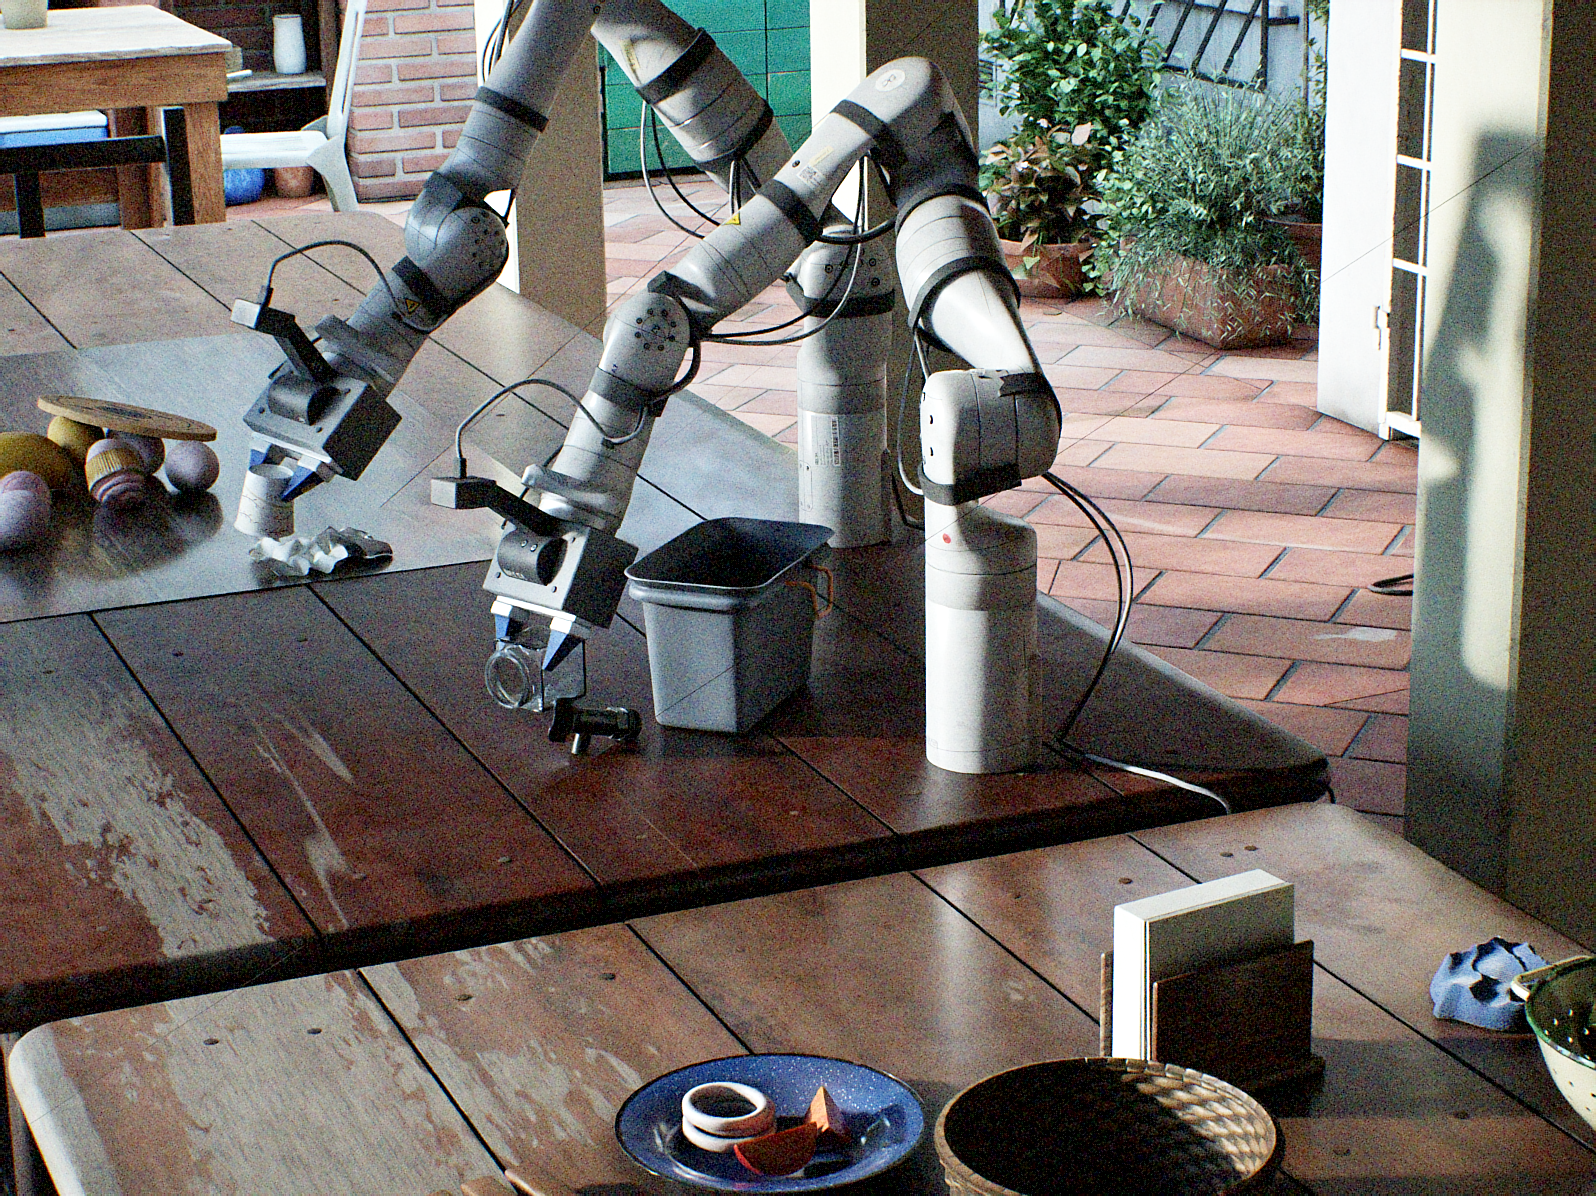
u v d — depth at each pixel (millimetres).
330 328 2954
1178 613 5703
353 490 3529
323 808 2577
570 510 2780
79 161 5486
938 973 2276
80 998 2260
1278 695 5257
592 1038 2182
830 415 3242
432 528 3373
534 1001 2242
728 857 2457
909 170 2869
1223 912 2061
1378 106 6763
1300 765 2638
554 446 3714
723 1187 1926
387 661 2941
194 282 4710
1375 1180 1964
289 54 10045
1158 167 7780
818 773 2644
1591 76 3082
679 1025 2200
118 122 8201
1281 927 2090
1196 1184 1931
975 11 4587
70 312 4500
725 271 2812
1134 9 9320
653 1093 2054
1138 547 6114
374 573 3214
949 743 2630
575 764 2665
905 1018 2203
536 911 2386
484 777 2640
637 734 2713
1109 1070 1951
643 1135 2001
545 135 6140
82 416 3488
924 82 2838
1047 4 8981
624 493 2799
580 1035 2187
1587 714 3291
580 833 2511
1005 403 2546
